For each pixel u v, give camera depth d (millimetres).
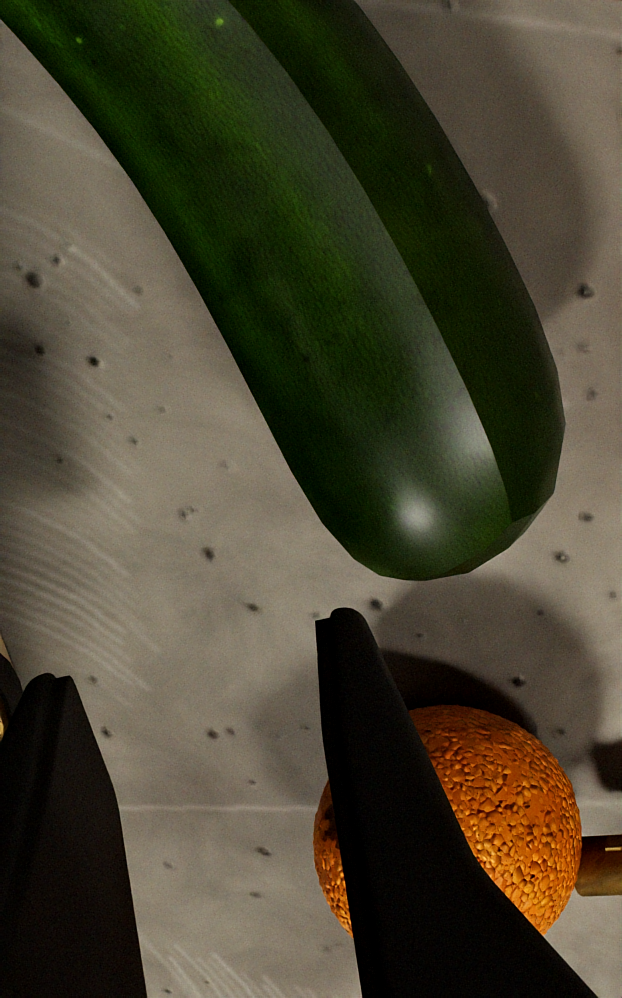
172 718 378
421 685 346
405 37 260
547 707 338
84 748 115
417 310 239
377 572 267
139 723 383
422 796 92
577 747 342
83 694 383
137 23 230
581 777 347
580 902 371
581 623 322
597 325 281
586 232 271
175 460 332
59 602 367
